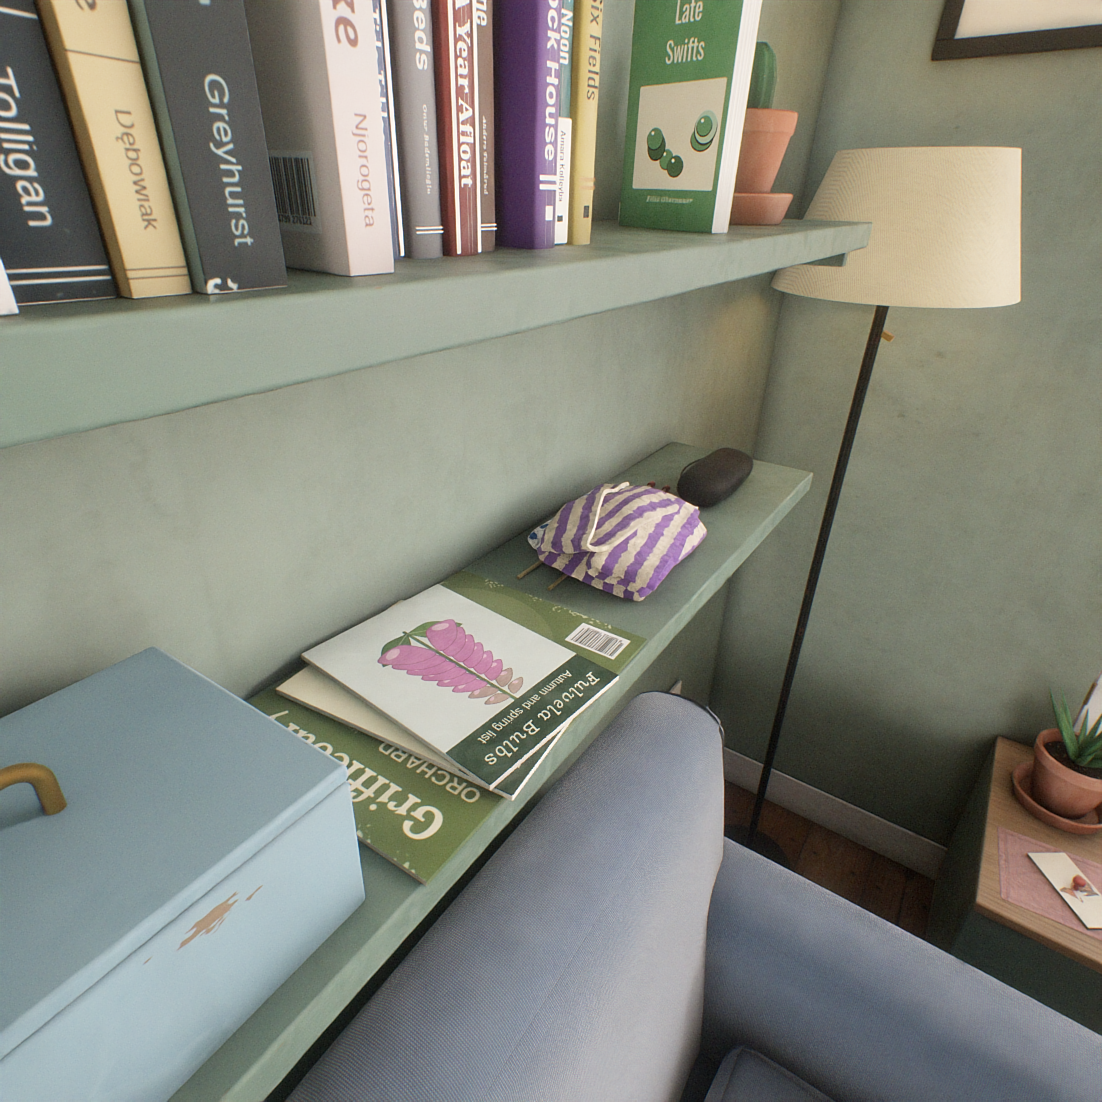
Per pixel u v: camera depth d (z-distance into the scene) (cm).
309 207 25.4
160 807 30.9
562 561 69.7
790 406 142.9
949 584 138.8
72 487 38.5
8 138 16.7
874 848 172.0
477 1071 54.4
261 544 49.8
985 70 108.1
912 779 159.7
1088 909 109.7
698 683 169.1
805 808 179.2
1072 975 107.7
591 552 67.9
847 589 151.0
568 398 79.3
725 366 119.8
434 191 32.1
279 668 54.6
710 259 46.8
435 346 27.2
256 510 48.6
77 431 17.6
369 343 24.4
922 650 146.9
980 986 85.5
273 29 23.3
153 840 29.4
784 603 160.8
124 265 19.0
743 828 174.4
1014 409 121.8
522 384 70.9
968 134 111.8
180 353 19.0
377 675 52.9
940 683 147.5
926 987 84.9
